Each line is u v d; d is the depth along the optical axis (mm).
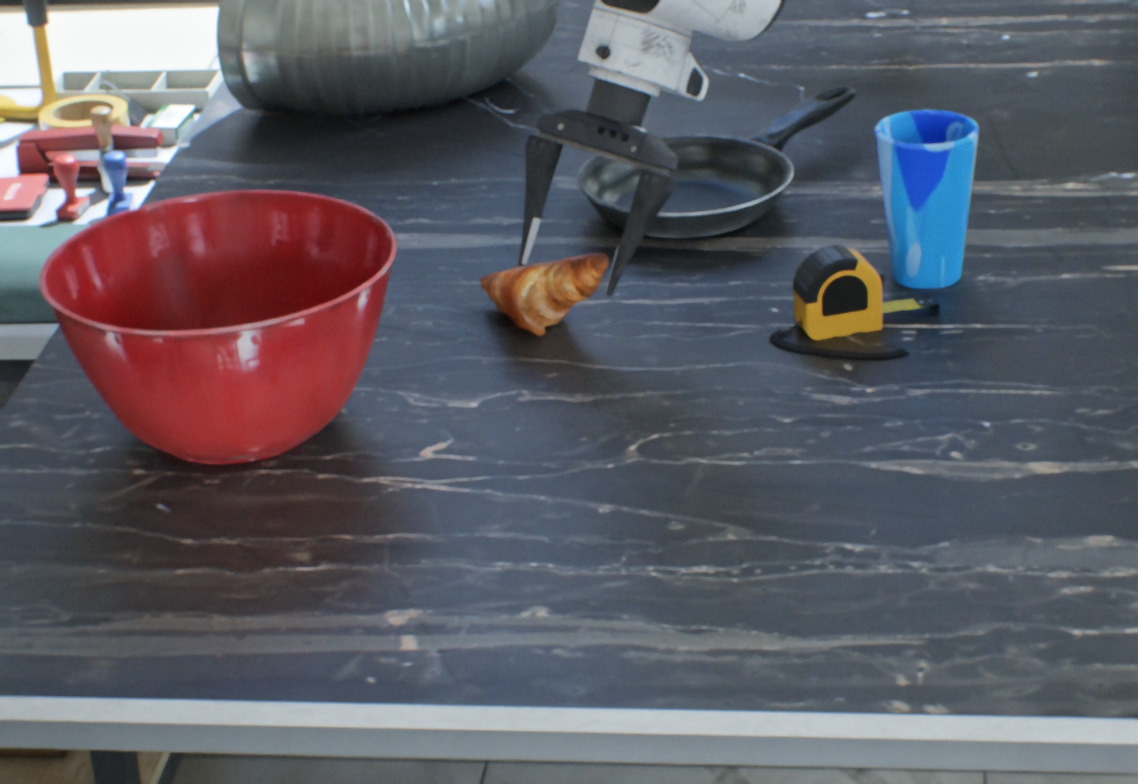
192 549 2091
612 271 2348
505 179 2729
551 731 1874
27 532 2131
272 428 2167
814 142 2769
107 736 1934
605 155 2360
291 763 3391
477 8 2840
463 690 1890
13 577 2069
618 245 2346
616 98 2339
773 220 2596
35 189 3037
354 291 2130
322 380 2160
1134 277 2433
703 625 1948
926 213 2396
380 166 2780
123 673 1936
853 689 1863
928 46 3004
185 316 2338
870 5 3140
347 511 2131
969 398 2241
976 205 2599
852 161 2717
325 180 2755
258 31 2828
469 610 1986
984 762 1851
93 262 2282
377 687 1900
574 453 2195
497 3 2859
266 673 1925
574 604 1985
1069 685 1851
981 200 2610
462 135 2845
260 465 2209
